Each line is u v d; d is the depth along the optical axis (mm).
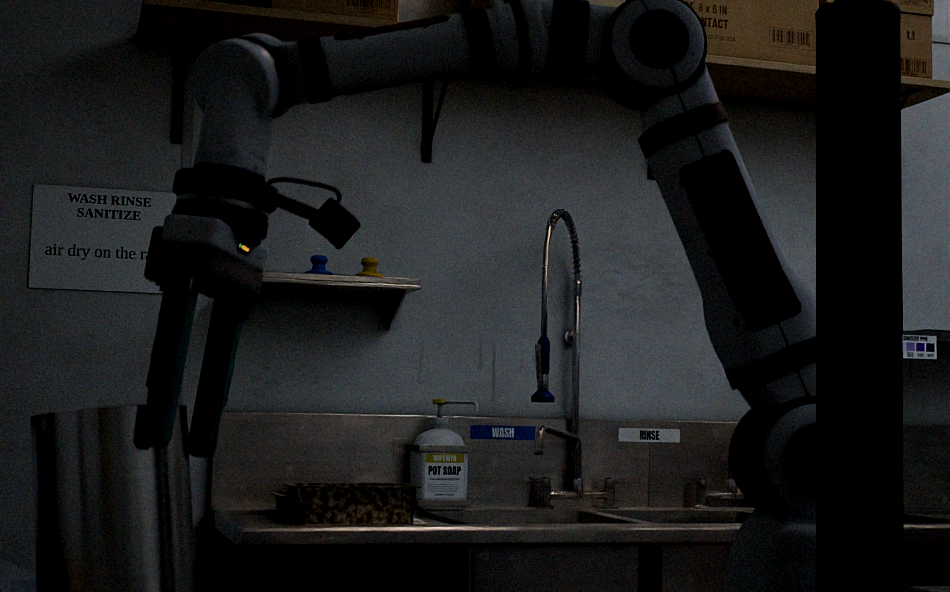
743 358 926
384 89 4001
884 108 837
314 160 3925
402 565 3914
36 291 3679
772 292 926
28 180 3694
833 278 836
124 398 3725
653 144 941
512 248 4080
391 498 3362
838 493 823
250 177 896
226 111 907
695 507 4098
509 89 4114
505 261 4071
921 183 4513
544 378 3761
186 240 877
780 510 914
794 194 4371
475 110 4078
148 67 3808
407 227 3991
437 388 3982
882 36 840
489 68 940
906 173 4499
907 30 4184
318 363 3886
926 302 4485
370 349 3933
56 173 3716
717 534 3461
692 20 934
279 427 3815
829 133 845
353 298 3929
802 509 908
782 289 927
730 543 3472
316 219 895
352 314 3925
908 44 4181
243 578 3783
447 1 4078
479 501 3967
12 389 3644
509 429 4009
